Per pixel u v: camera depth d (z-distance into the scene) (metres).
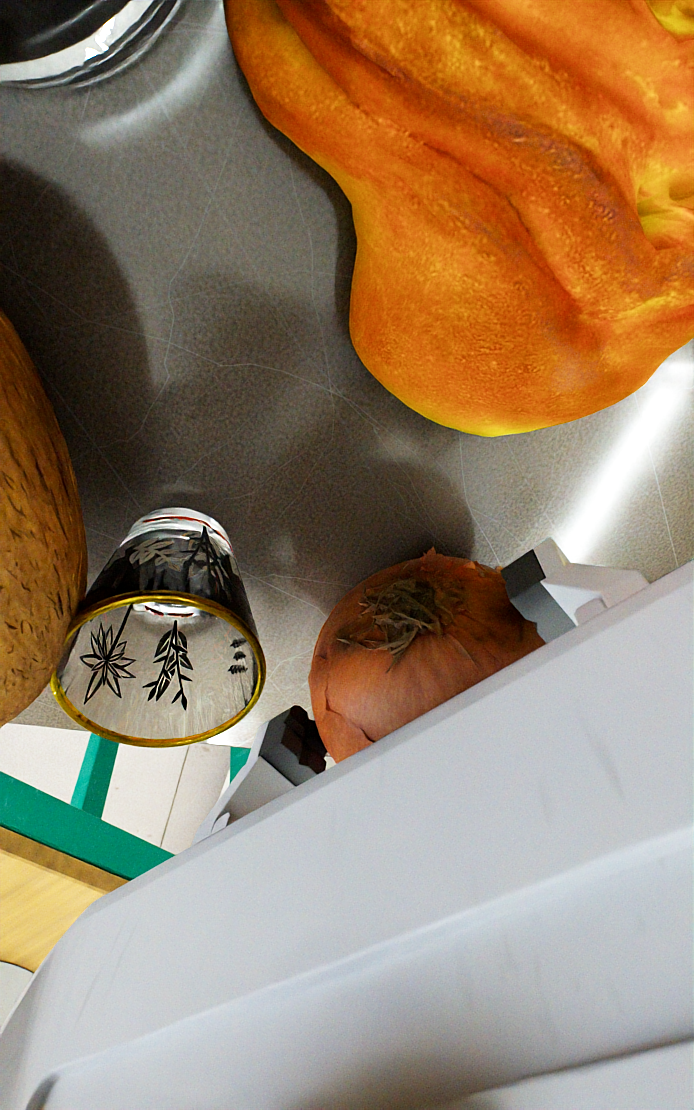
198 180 0.121
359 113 0.095
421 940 0.067
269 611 0.187
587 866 0.058
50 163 0.116
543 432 0.166
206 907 0.101
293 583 0.182
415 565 0.152
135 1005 0.095
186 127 0.116
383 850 0.080
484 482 0.172
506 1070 0.052
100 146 0.116
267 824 0.107
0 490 0.084
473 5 0.081
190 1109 0.074
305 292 0.136
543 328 0.106
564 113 0.086
